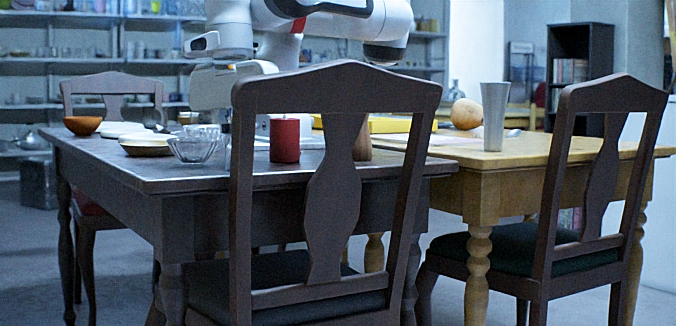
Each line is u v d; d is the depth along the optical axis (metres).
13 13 5.342
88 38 6.048
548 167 1.539
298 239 1.355
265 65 1.197
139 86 2.801
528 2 8.857
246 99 1.113
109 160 1.389
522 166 1.514
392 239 1.396
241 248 1.190
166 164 1.338
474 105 2.294
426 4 7.977
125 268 3.309
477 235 1.546
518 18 8.784
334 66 1.180
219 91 1.255
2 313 2.571
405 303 1.516
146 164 1.333
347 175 1.267
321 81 1.176
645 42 3.395
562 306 2.798
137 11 6.094
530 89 9.016
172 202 1.201
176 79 6.520
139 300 2.825
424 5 7.963
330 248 1.298
